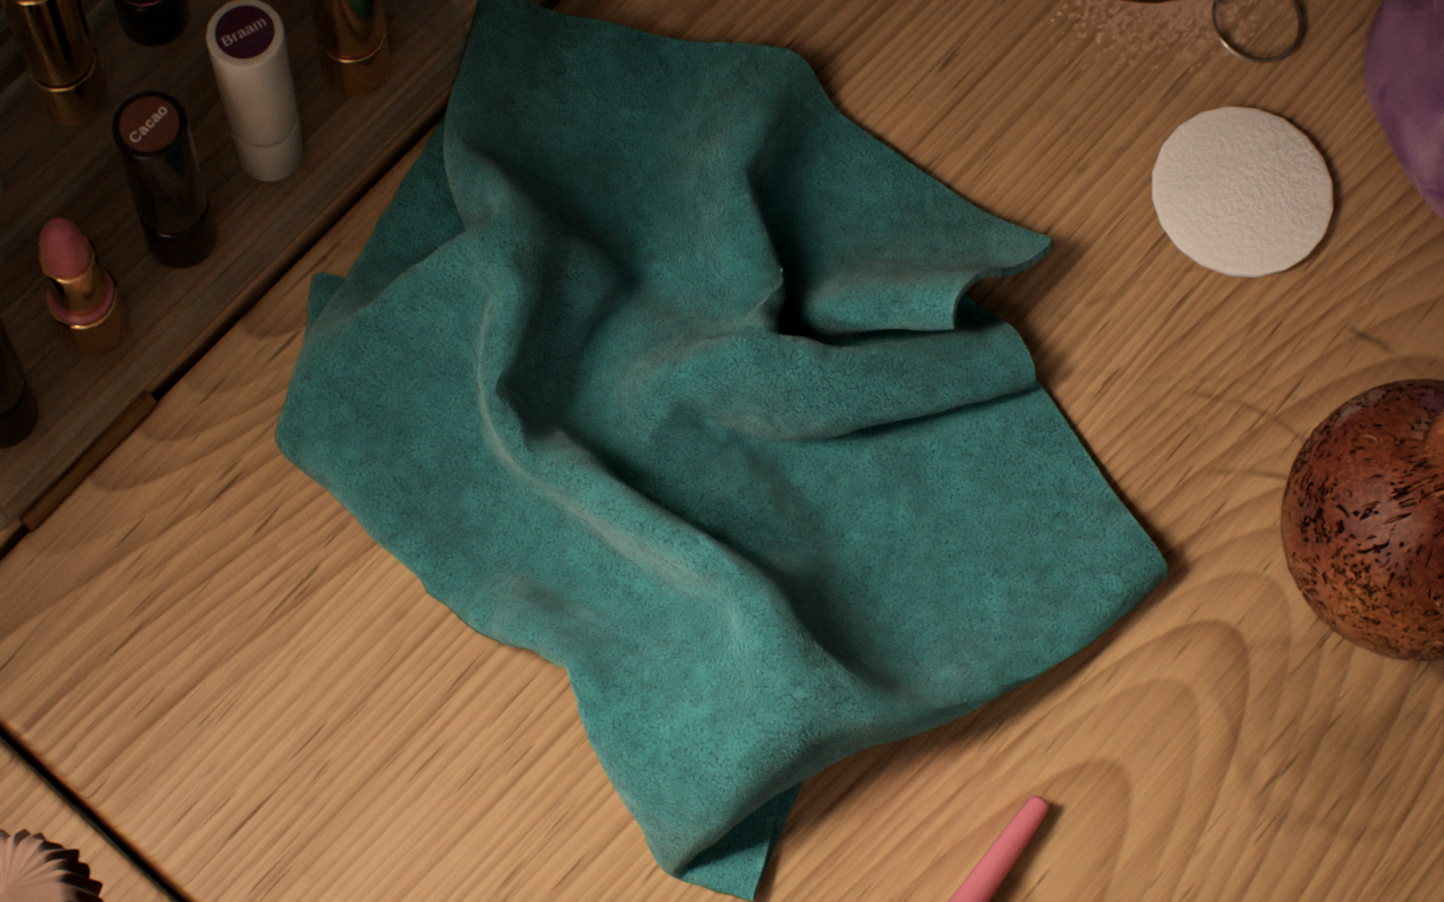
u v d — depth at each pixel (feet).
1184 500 2.884
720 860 2.735
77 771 2.758
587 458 2.742
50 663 2.791
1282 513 2.765
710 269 2.892
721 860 2.735
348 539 2.842
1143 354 2.932
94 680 2.788
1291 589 2.858
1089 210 2.981
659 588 2.755
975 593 2.820
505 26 2.952
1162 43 3.045
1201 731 2.808
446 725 2.786
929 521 2.848
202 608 2.814
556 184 2.924
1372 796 2.793
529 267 2.774
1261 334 2.943
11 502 2.842
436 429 2.833
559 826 2.758
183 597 2.817
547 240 2.805
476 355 2.818
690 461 2.845
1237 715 2.815
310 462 2.812
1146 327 2.941
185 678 2.791
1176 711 2.814
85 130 2.972
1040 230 2.972
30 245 2.930
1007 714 2.808
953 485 2.861
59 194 2.949
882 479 2.860
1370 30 3.000
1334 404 2.922
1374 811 2.788
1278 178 2.985
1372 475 2.654
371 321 2.797
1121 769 2.794
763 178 2.934
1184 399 2.918
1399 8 2.961
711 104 2.954
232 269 2.928
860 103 3.011
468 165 2.848
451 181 2.868
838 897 2.745
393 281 2.805
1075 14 3.053
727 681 2.689
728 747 2.661
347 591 2.825
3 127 2.971
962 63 3.029
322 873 2.736
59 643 2.798
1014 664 2.775
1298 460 2.751
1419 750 2.809
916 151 2.995
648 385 2.820
